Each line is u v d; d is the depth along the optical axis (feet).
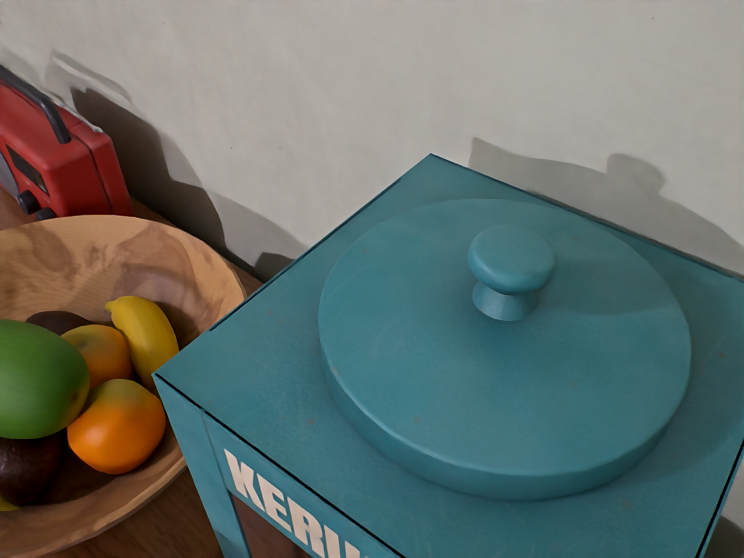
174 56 1.860
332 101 1.515
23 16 2.409
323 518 0.707
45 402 1.358
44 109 1.911
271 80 1.624
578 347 0.740
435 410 0.692
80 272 1.895
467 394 0.701
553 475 0.648
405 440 0.675
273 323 0.869
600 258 0.860
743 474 1.295
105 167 2.026
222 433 0.759
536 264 0.719
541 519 0.668
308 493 0.691
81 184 1.992
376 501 0.685
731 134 0.958
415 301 0.795
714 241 1.070
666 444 0.731
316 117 1.586
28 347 1.404
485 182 1.097
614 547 0.645
